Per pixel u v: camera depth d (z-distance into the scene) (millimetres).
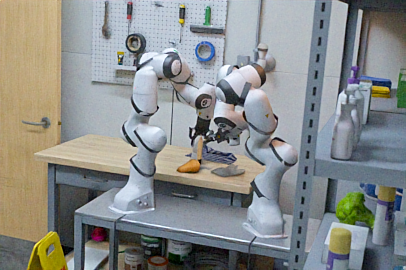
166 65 2492
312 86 1320
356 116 1447
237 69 2385
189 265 3161
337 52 3060
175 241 3306
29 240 3489
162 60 2506
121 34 3410
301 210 1387
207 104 2893
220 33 3218
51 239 2723
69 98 3629
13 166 3419
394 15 2935
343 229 1497
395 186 1308
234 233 2391
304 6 3067
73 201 3771
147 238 3350
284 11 3105
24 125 3337
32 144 3345
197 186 2859
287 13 3102
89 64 3538
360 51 3001
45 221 3424
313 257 1839
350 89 1359
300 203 1384
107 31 3406
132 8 3355
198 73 3305
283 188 3300
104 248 3504
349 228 1931
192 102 2867
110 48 3450
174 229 2401
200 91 2874
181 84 2734
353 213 2040
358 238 1846
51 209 3168
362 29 2976
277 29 3136
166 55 2525
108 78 3493
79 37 3526
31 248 3494
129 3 3319
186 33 3281
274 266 3116
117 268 2981
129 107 3509
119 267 3261
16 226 3499
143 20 3348
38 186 3390
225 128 2683
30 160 3372
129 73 3443
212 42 3243
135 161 2552
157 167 2948
